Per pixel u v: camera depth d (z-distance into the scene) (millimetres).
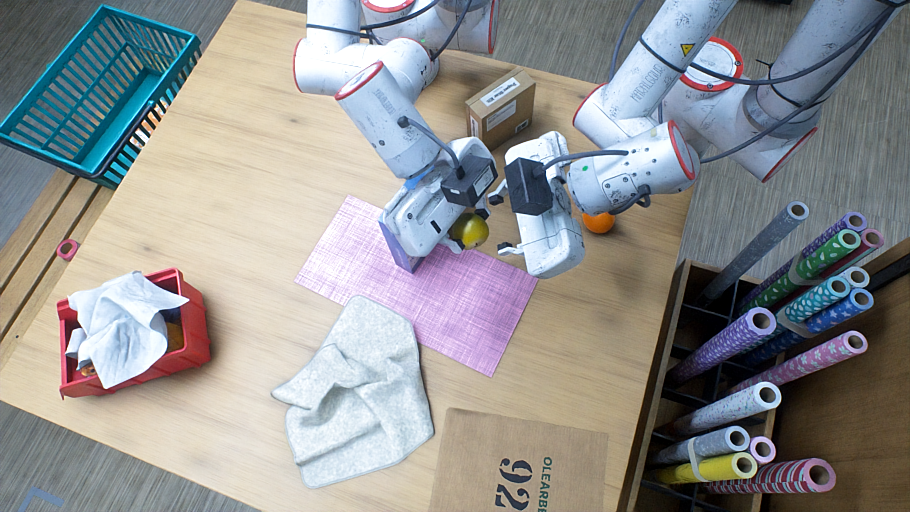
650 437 1263
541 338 1024
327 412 978
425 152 775
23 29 2419
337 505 941
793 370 1079
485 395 992
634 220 1098
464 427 973
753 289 1357
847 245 980
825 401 1153
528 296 1052
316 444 977
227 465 975
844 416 1069
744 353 1317
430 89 1243
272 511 943
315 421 974
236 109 1255
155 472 1708
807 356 1026
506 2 2310
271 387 1020
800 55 780
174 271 1004
